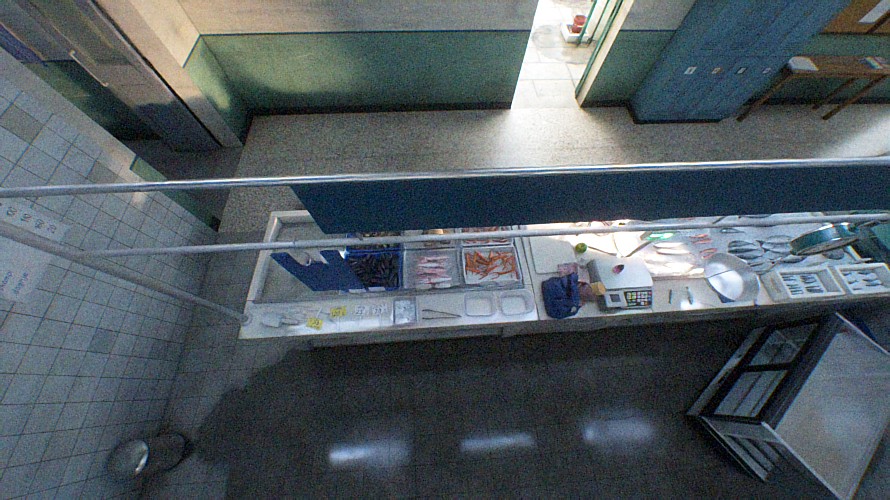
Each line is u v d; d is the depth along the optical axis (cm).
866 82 397.5
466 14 295.6
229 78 336.9
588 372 256.6
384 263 196.2
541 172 69.9
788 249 207.5
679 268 201.9
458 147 368.9
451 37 314.4
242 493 213.4
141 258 223.1
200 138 339.2
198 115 317.2
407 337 256.0
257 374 248.8
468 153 364.9
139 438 213.7
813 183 82.3
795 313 285.0
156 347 231.5
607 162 364.8
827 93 410.9
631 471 225.6
